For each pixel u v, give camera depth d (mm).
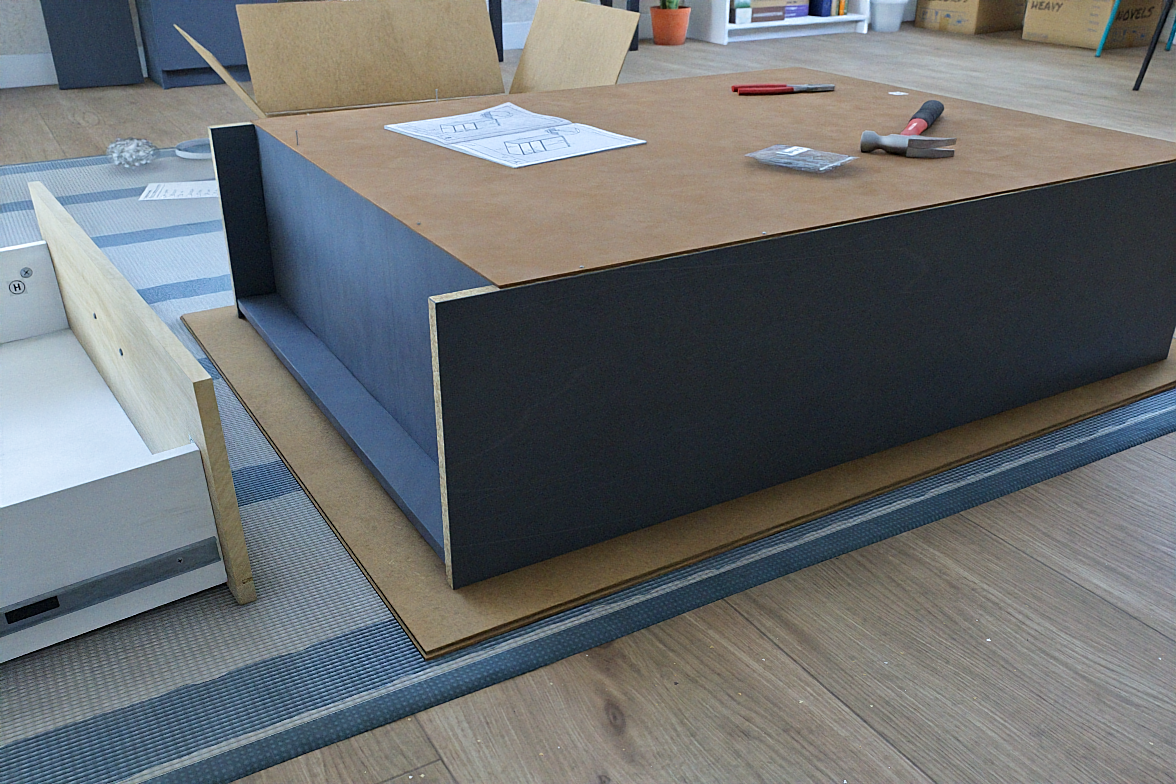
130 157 2415
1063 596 987
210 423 882
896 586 1001
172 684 869
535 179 1191
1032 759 803
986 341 1231
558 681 881
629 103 1610
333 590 985
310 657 900
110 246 1923
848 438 1172
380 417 1218
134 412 1189
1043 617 959
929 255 1125
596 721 839
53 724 828
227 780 780
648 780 784
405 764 798
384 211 1082
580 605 965
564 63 2526
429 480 1089
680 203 1102
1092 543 1067
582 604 967
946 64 3938
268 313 1514
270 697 855
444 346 868
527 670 891
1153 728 833
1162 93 3391
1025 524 1099
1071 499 1144
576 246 970
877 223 1067
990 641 928
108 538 897
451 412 896
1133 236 1300
